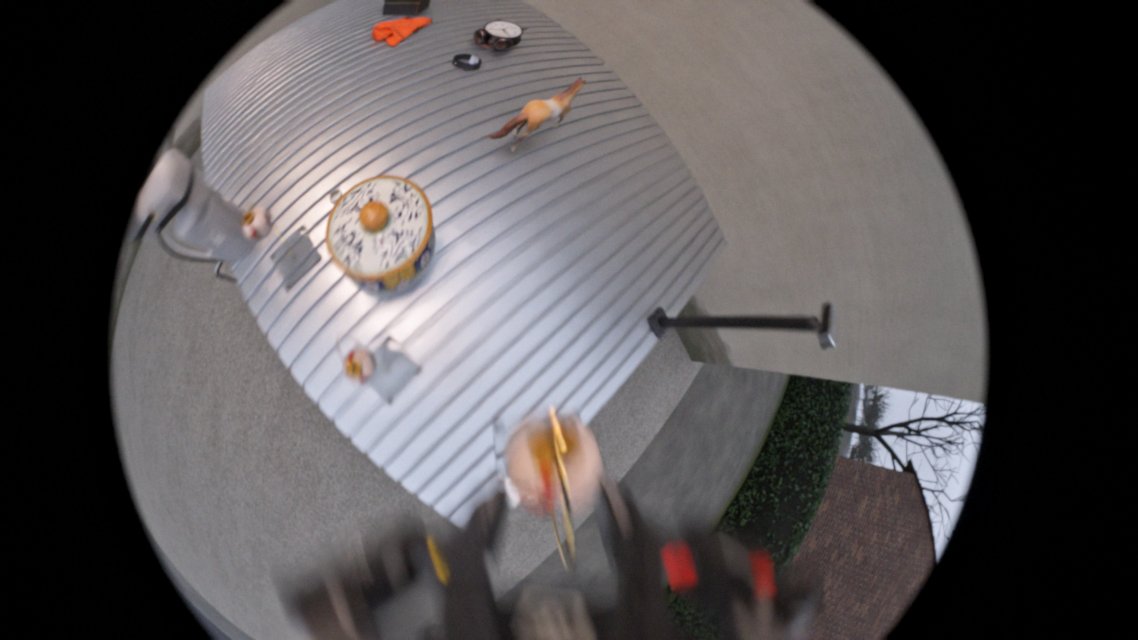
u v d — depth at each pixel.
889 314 0.488
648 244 0.660
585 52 0.516
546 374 0.552
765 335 1.274
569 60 0.498
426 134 0.395
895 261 0.358
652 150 0.643
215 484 0.600
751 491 2.761
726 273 1.229
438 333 0.458
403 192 0.271
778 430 3.040
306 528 0.936
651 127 0.639
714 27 0.285
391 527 0.067
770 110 0.449
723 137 0.697
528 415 0.543
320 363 0.373
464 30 0.352
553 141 0.511
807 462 2.348
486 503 0.094
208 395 0.636
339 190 0.335
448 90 0.391
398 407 0.436
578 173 0.545
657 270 0.663
